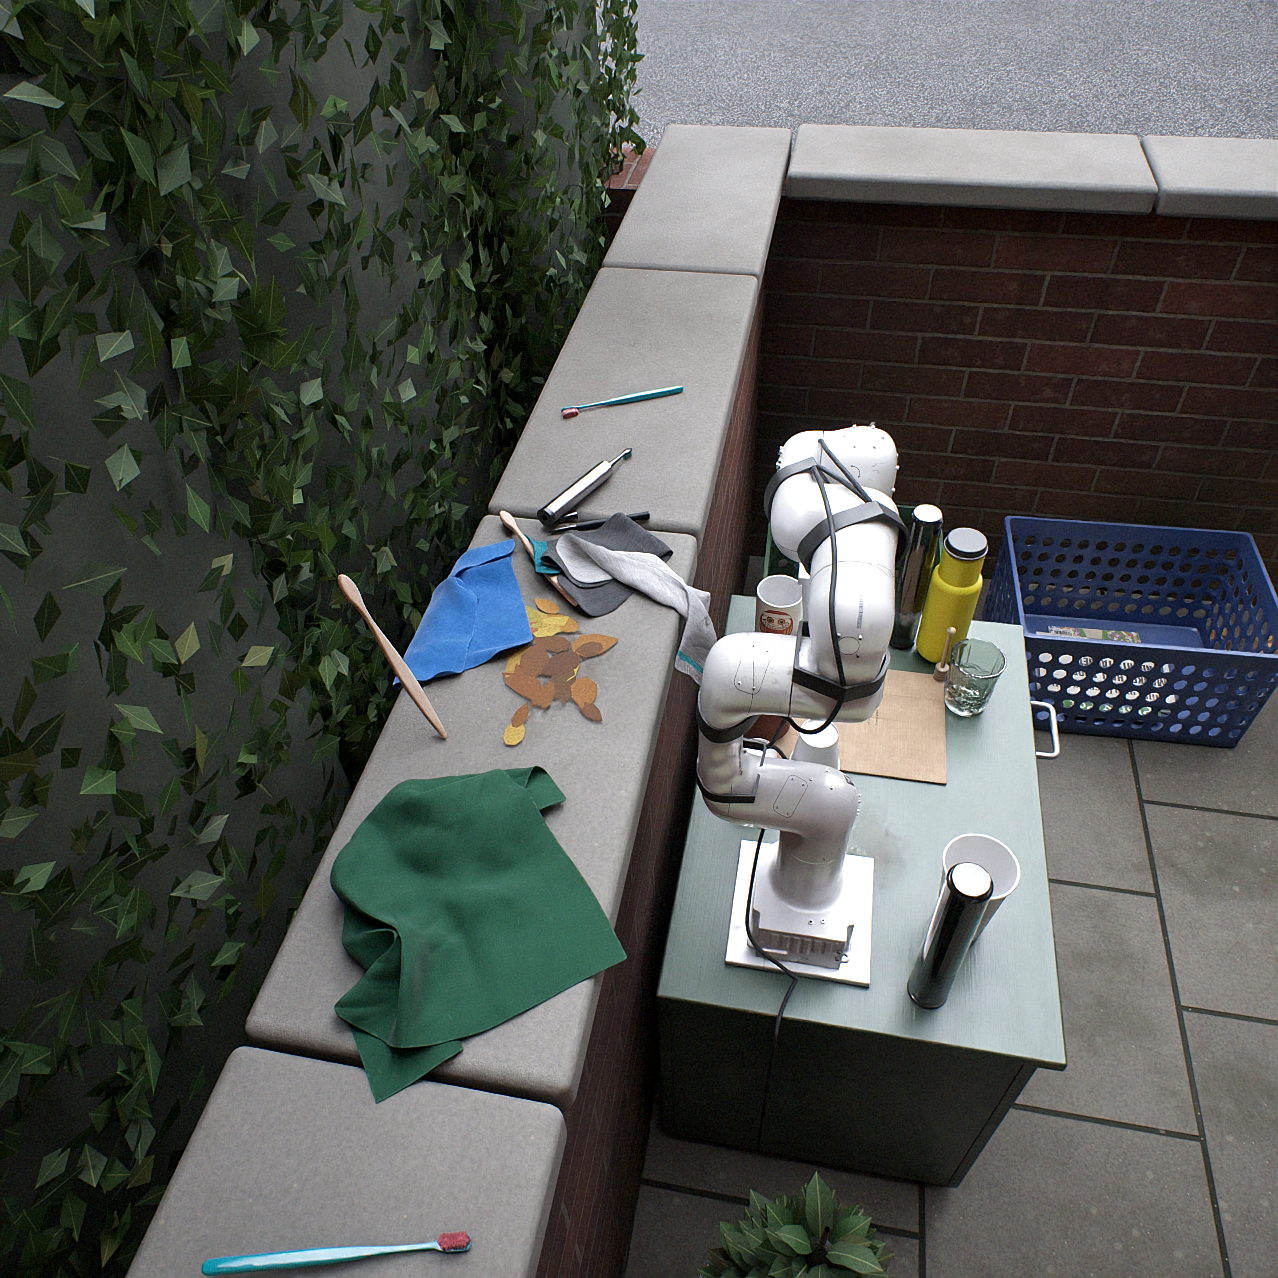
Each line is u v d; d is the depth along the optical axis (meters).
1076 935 1.881
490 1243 0.674
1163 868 1.973
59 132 0.648
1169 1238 1.532
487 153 1.441
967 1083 1.273
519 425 1.701
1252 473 2.210
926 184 1.882
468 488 1.664
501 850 0.869
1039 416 2.209
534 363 1.697
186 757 0.814
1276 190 1.786
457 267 1.506
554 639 1.062
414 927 0.806
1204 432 2.162
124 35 0.606
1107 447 2.232
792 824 1.090
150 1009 0.853
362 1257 0.664
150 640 0.711
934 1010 1.202
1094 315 2.025
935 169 1.900
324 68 1.070
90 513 0.715
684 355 1.461
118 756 0.714
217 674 0.896
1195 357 2.047
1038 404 2.189
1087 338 2.062
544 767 0.950
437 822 0.871
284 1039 0.781
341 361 1.181
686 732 1.562
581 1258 1.083
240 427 0.801
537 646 1.054
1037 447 2.265
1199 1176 1.590
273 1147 0.721
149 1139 0.799
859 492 0.959
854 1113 1.419
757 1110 1.483
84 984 0.766
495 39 1.337
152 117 0.696
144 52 0.642
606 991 1.042
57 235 0.656
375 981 0.776
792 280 2.092
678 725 1.436
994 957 1.246
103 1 0.610
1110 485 2.300
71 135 0.658
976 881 1.027
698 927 1.288
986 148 1.963
